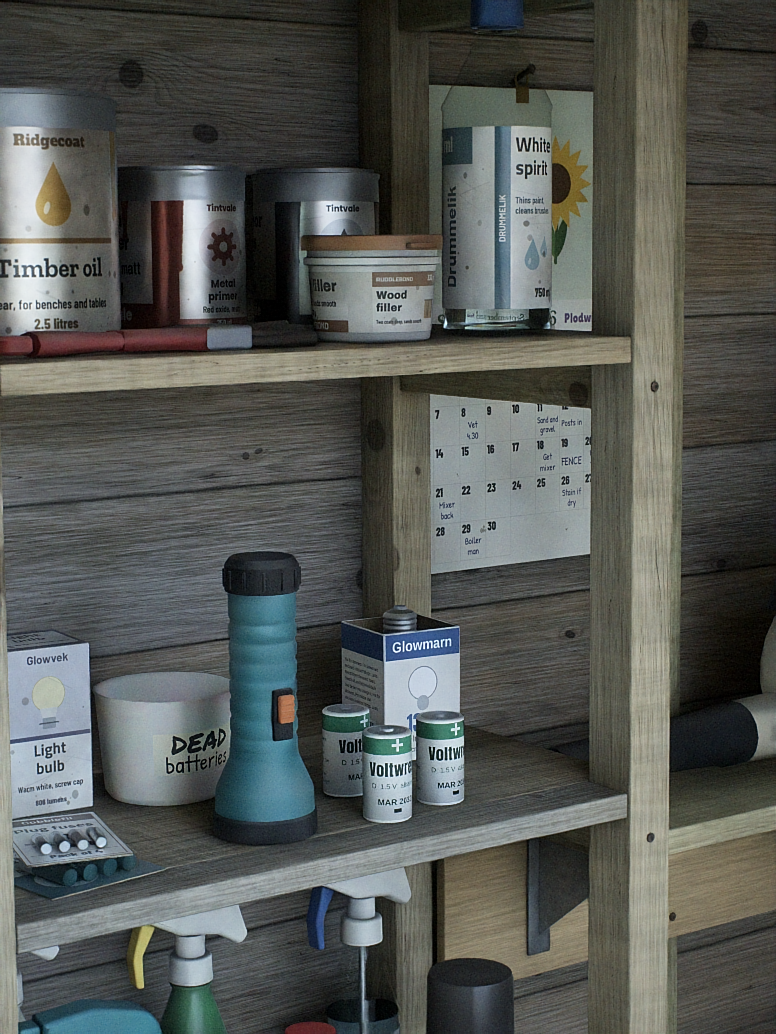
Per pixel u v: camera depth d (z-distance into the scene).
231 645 1.351
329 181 1.479
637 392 1.430
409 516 1.678
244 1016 1.687
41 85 1.501
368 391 1.682
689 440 1.914
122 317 1.444
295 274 1.488
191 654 1.623
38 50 1.497
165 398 1.586
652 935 1.491
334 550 1.693
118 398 1.563
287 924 1.704
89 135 1.304
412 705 1.556
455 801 1.439
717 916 1.917
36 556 1.536
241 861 1.311
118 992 1.615
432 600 1.757
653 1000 1.499
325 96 1.644
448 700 1.572
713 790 1.700
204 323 1.428
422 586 1.693
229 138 1.596
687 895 1.891
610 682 1.472
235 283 1.443
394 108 1.629
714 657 1.962
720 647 1.965
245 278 1.460
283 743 1.351
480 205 1.423
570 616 1.851
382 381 1.666
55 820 1.345
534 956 1.789
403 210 1.644
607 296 1.442
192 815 1.417
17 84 1.490
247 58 1.598
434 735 1.430
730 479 1.950
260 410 1.638
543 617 1.832
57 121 1.284
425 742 1.434
